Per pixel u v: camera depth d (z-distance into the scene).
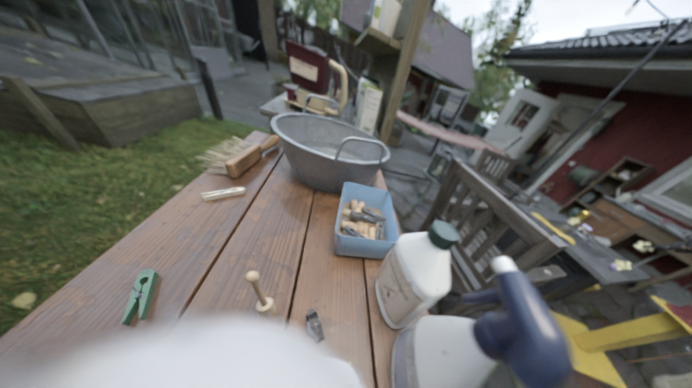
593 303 1.933
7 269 0.682
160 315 0.206
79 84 1.165
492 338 0.124
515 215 0.647
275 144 0.567
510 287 0.122
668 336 1.053
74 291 0.197
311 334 0.236
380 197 0.485
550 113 4.072
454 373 0.145
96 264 0.219
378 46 0.743
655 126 2.723
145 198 1.069
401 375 0.208
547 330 0.097
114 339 0.182
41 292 0.668
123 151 1.268
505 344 0.118
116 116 1.250
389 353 0.257
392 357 0.251
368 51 1.119
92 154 1.178
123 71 1.526
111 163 1.176
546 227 1.311
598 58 2.754
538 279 0.813
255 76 4.274
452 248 1.095
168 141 1.496
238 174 0.413
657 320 1.077
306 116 0.565
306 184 0.492
